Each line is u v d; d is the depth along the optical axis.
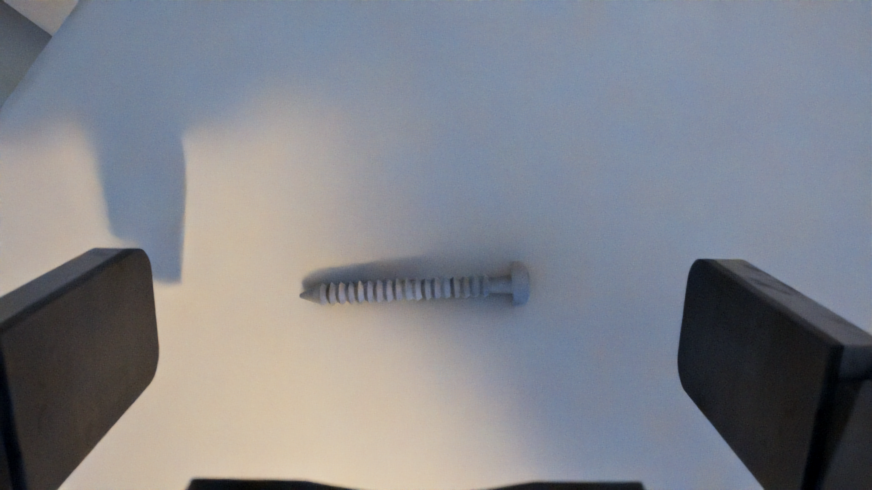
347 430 0.118
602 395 0.118
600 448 0.117
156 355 0.105
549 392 0.118
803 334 0.072
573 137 0.123
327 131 0.123
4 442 0.068
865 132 0.122
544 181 0.122
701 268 0.099
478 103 0.124
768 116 0.123
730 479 0.116
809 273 0.120
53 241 0.122
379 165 0.123
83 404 0.082
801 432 0.072
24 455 0.069
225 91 0.124
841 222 0.120
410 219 0.122
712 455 0.117
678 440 0.117
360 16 0.126
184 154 0.123
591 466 0.117
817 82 0.123
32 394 0.071
